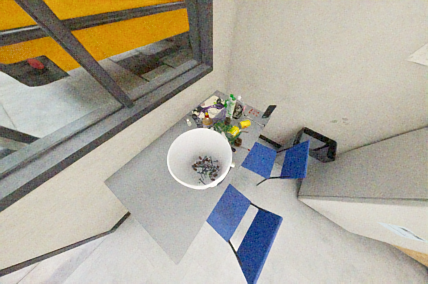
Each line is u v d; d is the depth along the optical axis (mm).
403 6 485
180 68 875
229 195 929
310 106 1013
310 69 824
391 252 1139
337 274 1036
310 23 668
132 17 1618
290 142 1282
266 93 1169
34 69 1213
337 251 1123
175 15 2061
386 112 759
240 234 1155
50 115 1825
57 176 486
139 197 644
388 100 713
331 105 914
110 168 686
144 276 966
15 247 496
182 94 848
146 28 1823
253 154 1139
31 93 2071
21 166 429
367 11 540
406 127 755
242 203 903
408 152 689
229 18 809
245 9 787
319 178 1207
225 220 837
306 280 1006
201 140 578
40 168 432
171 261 1024
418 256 972
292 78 933
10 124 1693
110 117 584
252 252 558
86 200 669
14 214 435
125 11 1527
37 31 1113
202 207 636
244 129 949
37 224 521
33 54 1168
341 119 946
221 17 746
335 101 879
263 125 934
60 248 696
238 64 1113
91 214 759
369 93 740
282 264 1054
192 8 673
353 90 774
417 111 677
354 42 627
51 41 1212
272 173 1513
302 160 775
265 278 1000
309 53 765
